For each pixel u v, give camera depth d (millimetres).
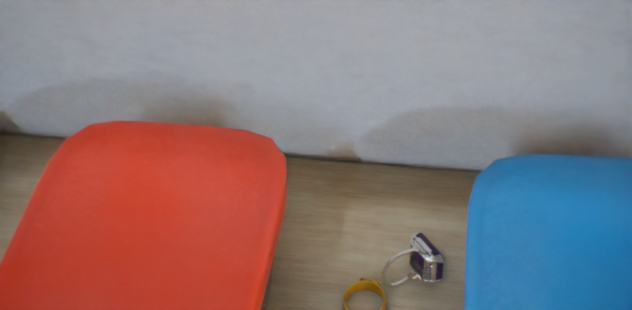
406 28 543
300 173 591
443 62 552
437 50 548
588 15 521
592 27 525
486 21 533
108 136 528
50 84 602
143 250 474
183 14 558
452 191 577
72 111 613
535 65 545
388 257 546
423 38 545
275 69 572
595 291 448
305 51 561
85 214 491
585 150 574
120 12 563
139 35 571
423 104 572
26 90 608
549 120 565
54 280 464
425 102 570
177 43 571
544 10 523
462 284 532
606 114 557
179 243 476
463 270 538
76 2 563
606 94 549
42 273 467
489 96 562
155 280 462
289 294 531
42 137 621
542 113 563
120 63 585
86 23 571
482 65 550
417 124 581
